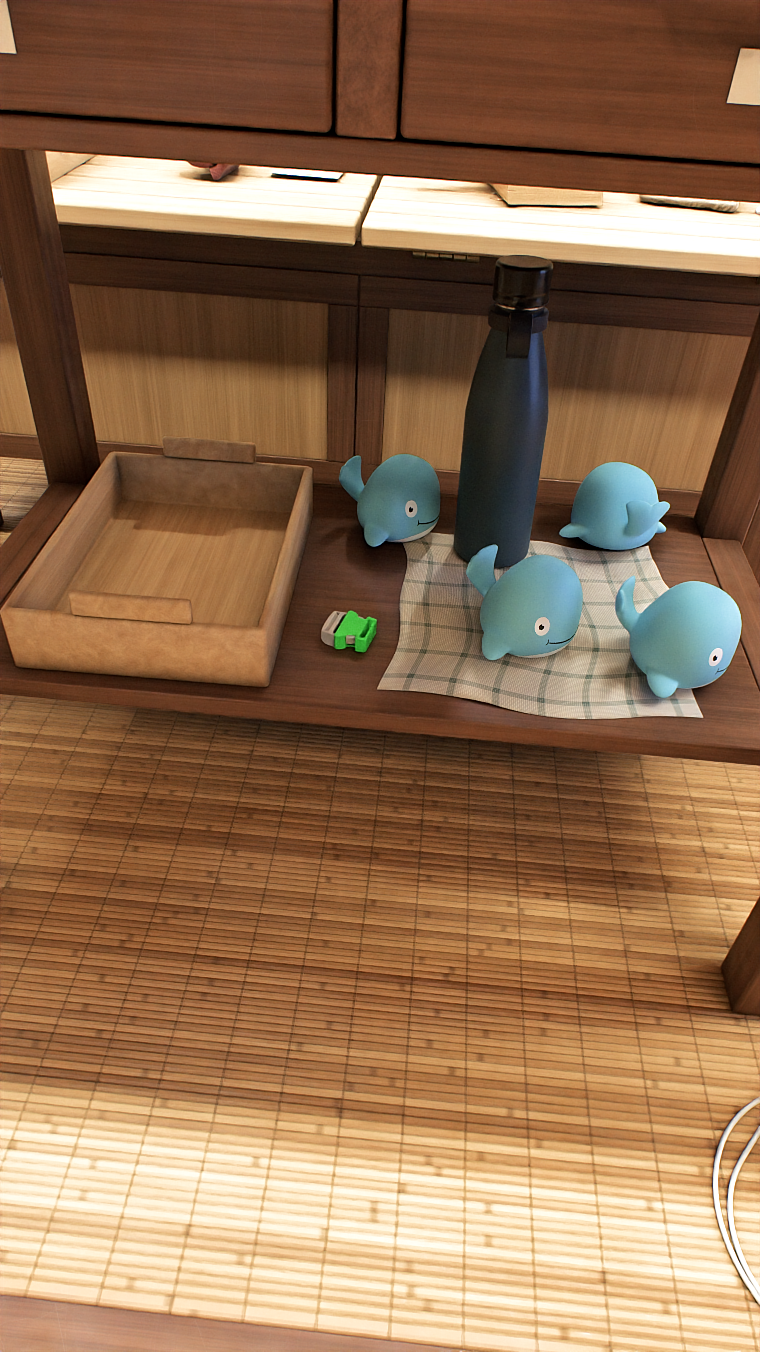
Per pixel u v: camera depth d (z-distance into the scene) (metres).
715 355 0.943
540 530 0.875
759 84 0.309
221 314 0.959
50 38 0.318
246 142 0.336
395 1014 0.683
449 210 0.927
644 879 0.796
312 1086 0.638
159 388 1.021
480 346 0.958
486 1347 0.523
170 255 0.925
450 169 0.336
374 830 0.826
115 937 0.724
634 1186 0.597
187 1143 0.603
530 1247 0.565
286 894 0.764
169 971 0.703
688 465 1.026
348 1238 0.564
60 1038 0.655
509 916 0.758
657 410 0.987
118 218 0.878
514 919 0.757
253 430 1.045
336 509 0.888
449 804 0.854
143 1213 0.569
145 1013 0.674
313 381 0.999
